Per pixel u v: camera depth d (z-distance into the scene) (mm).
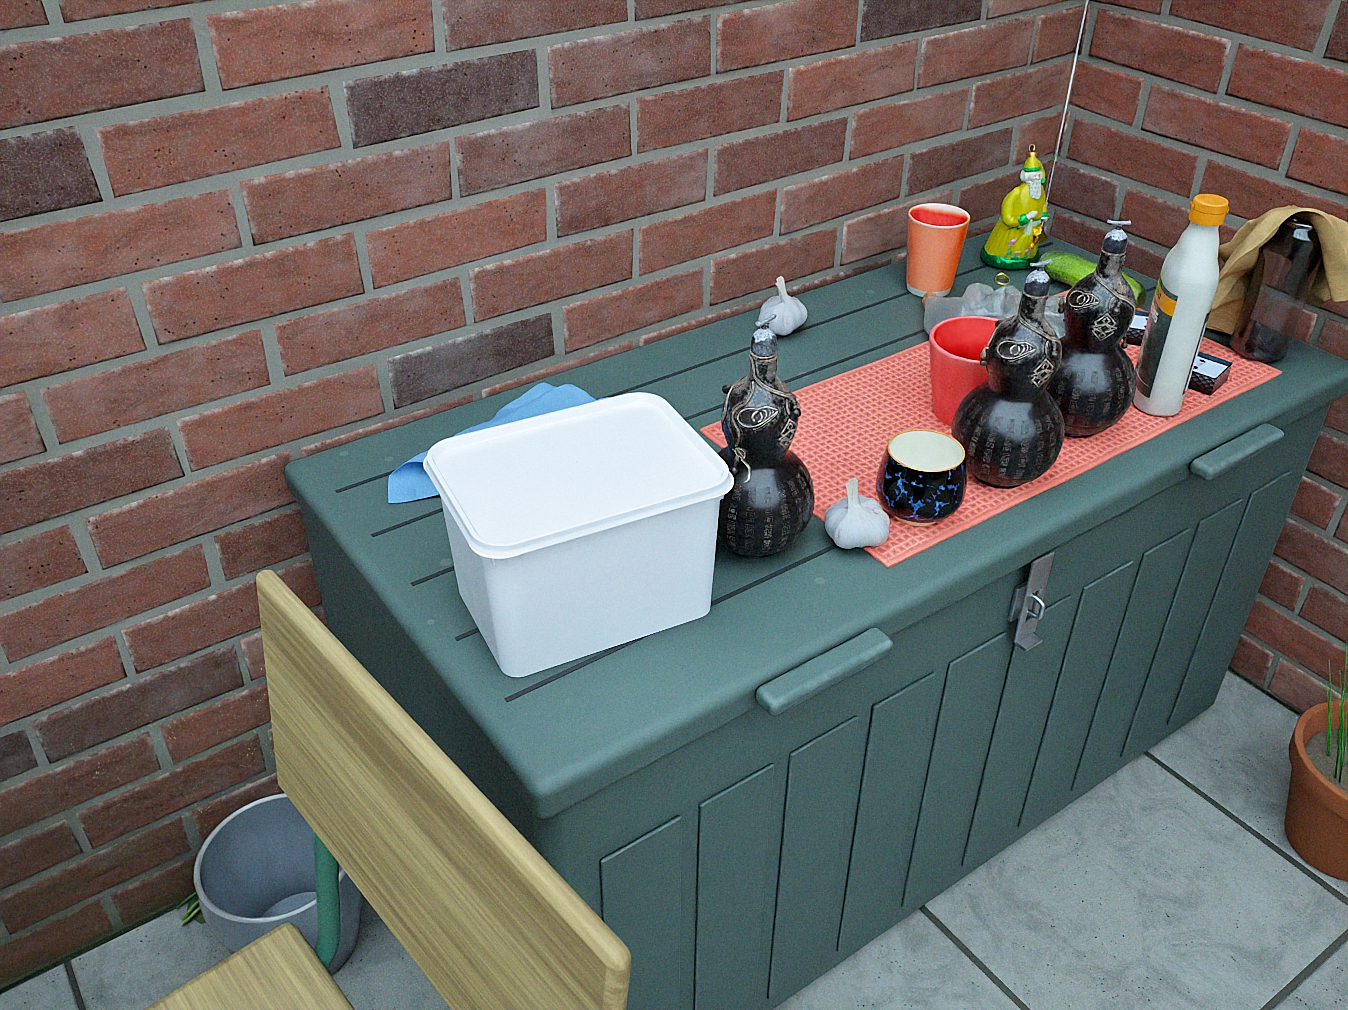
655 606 1008
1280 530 1566
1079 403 1229
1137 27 1620
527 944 623
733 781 1063
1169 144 1643
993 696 1297
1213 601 1541
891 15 1472
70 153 1009
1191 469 1268
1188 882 1538
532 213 1310
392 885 757
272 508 1297
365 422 1317
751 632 1030
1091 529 1213
